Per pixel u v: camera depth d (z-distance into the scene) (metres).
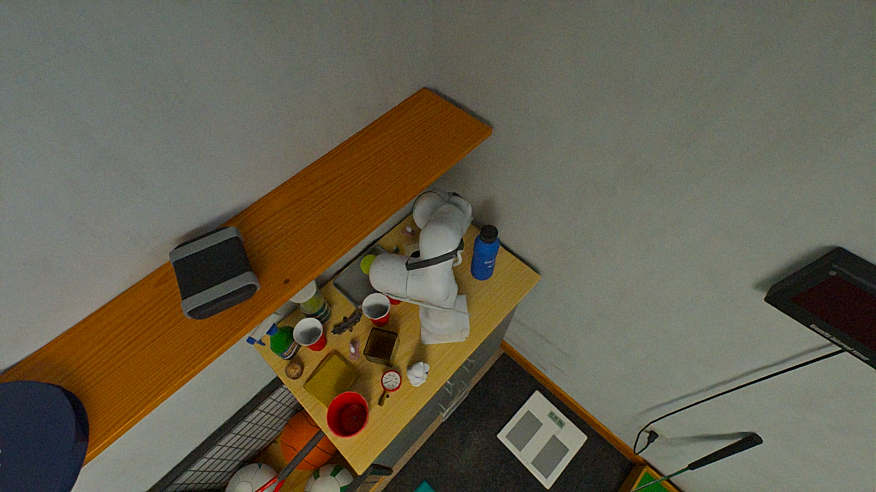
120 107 0.567
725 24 0.538
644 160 0.761
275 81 0.720
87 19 0.485
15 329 0.648
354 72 0.842
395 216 1.356
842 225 0.593
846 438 0.848
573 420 1.858
